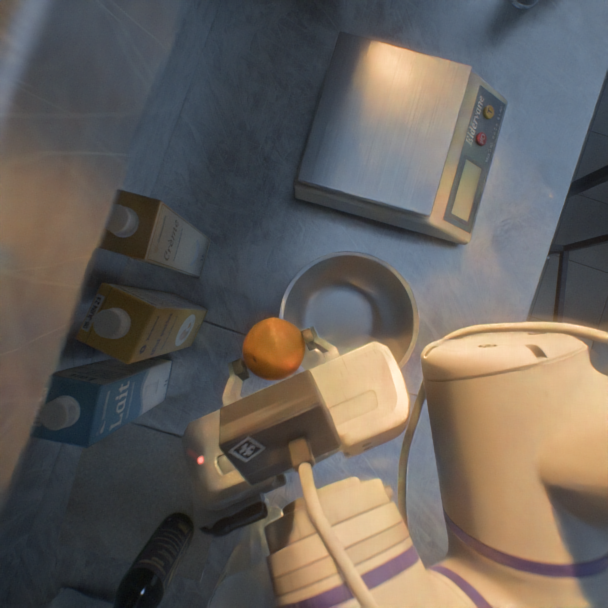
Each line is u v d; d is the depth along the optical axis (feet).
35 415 0.223
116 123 0.206
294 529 0.650
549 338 0.645
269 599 1.725
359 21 1.819
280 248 1.785
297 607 0.587
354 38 1.554
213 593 1.731
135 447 1.749
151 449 1.747
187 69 1.746
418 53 1.546
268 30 1.825
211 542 1.739
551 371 0.573
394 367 0.858
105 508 1.741
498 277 1.760
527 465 0.579
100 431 1.200
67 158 0.179
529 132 1.783
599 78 1.787
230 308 1.778
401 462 0.892
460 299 1.760
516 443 0.585
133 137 0.225
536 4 1.806
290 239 1.785
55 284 0.201
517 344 0.628
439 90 1.539
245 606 1.726
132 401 1.396
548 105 1.786
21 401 0.206
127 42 0.193
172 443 1.747
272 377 1.013
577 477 0.533
